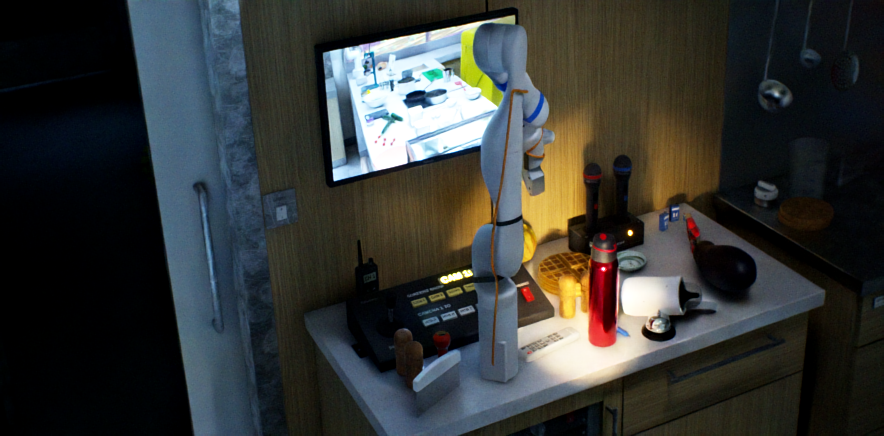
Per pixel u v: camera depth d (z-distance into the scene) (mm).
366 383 2536
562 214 3104
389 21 2664
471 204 2953
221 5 2460
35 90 7599
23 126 6977
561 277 2719
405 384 2524
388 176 2808
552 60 2914
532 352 2583
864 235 3053
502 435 2499
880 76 3487
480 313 2478
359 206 2800
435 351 2623
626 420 2664
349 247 2827
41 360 4518
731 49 3173
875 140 3577
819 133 3450
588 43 2947
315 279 2814
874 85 3489
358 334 2673
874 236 3045
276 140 2636
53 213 5788
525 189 3016
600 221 3064
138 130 6811
